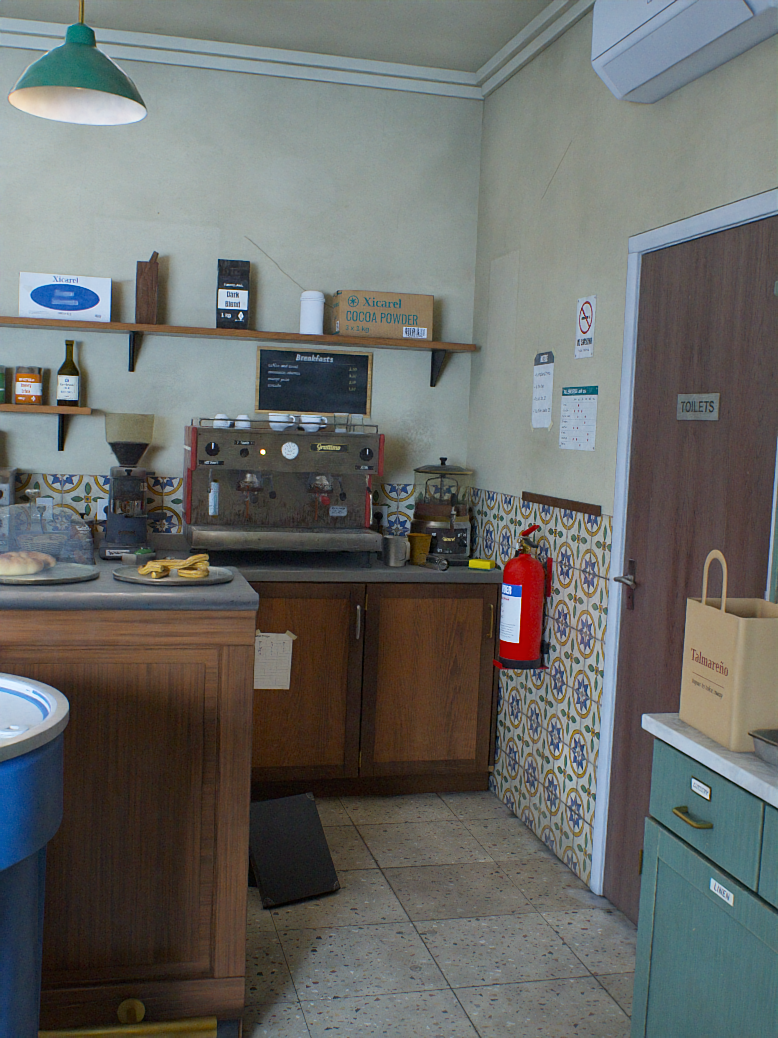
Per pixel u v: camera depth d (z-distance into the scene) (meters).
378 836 3.941
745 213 2.753
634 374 3.364
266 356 4.626
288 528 4.330
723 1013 1.928
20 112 4.315
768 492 2.663
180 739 2.403
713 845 1.969
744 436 2.770
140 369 4.520
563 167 3.885
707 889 1.984
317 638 4.174
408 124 4.688
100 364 4.481
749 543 2.739
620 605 3.426
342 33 4.273
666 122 3.156
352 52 4.491
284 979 2.894
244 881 2.459
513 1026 2.708
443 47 4.385
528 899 3.458
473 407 4.808
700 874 2.009
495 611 4.340
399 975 2.942
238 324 4.450
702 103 2.961
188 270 4.529
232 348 4.602
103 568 2.671
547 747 3.928
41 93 2.492
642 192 3.296
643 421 3.301
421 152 4.713
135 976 2.431
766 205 2.663
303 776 4.206
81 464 4.500
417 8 3.981
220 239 4.547
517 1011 2.780
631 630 3.351
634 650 3.329
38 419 4.443
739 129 2.781
